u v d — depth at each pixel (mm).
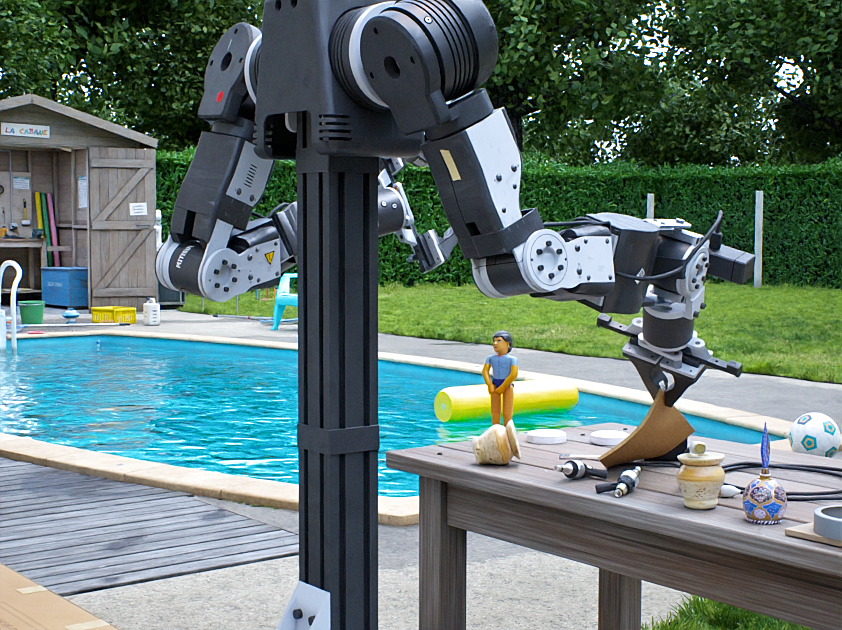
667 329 1426
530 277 1225
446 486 1639
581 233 1271
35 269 17656
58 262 17543
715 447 1715
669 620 3442
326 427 1329
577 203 24649
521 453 1664
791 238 23415
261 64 1341
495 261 1255
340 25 1258
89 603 3587
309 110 1273
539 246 1232
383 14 1175
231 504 4875
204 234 1405
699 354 1448
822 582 1207
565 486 1454
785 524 1269
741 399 7908
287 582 3803
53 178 17715
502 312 15744
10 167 17296
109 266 15552
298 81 1286
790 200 23391
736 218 24315
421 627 1676
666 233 1354
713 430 7030
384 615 3481
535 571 3931
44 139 15070
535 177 23888
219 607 3551
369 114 1278
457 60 1178
